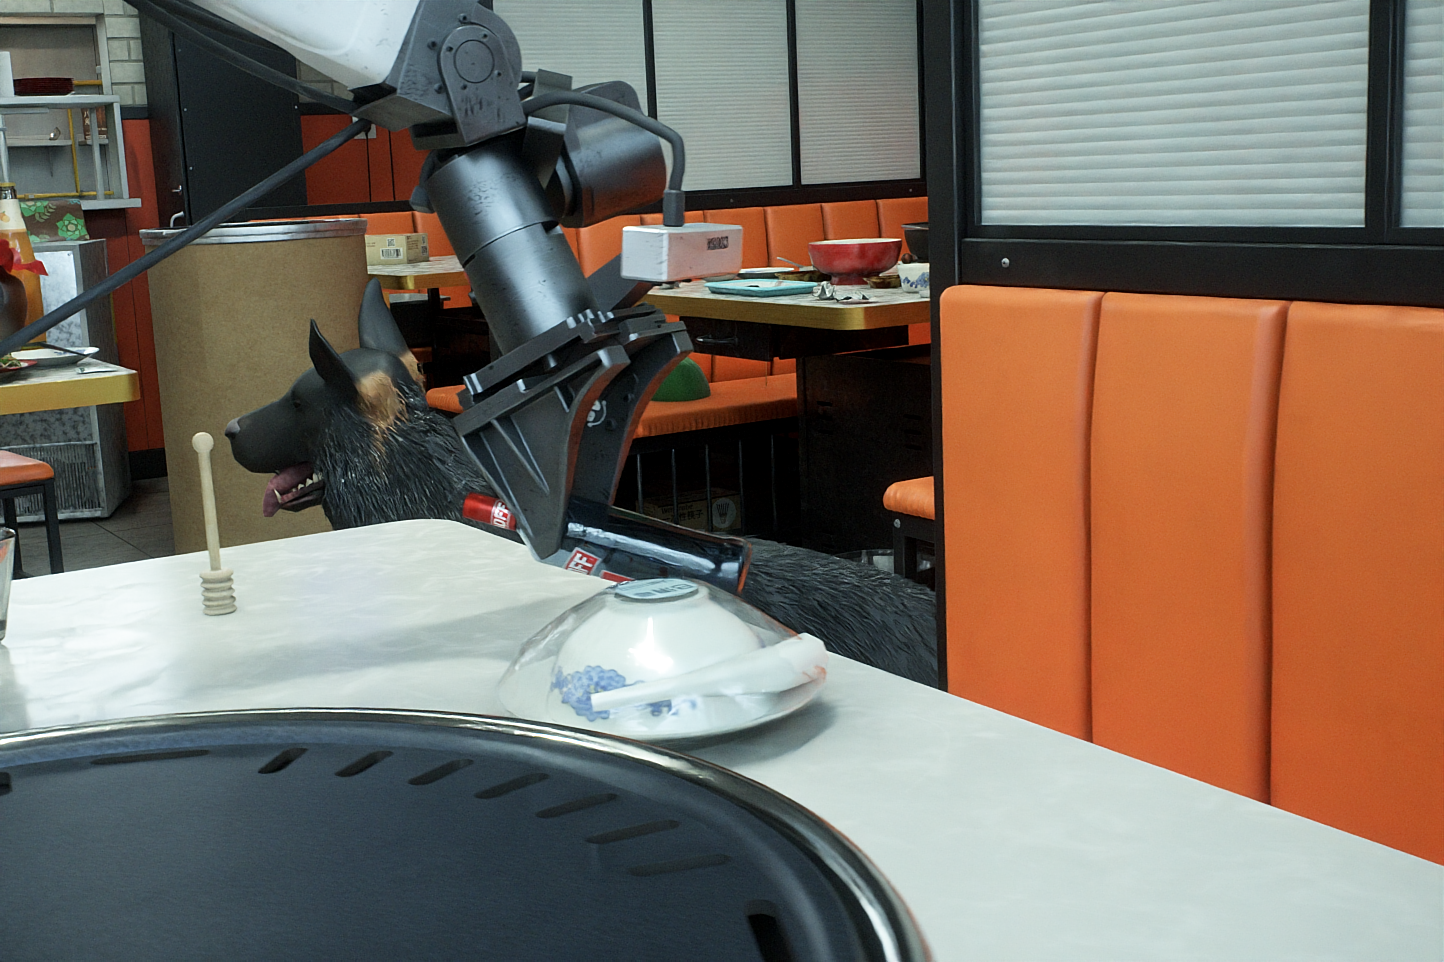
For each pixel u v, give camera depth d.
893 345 3.468
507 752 0.458
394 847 0.394
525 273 0.900
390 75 0.862
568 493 0.906
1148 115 1.384
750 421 4.144
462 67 0.872
